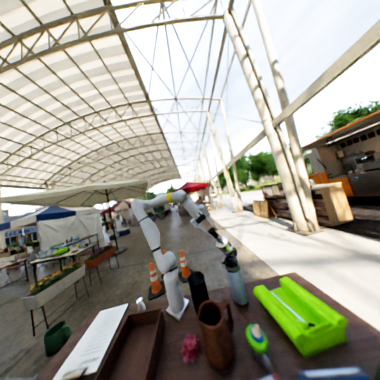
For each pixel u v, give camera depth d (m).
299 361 0.300
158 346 0.405
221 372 0.309
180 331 0.461
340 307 0.393
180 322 0.498
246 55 2.306
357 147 2.570
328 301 0.424
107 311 0.642
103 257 2.151
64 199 3.216
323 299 0.436
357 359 0.272
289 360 0.307
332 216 1.902
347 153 2.770
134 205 0.646
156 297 1.394
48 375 0.390
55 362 0.429
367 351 0.279
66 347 0.482
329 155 2.956
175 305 0.534
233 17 2.337
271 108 2.094
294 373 0.282
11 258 3.976
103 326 0.551
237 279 0.504
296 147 2.168
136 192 5.309
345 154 2.812
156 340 0.403
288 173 2.077
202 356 0.366
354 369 0.205
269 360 0.318
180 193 0.598
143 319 0.515
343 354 0.287
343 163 2.884
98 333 0.519
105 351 0.437
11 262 2.717
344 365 0.269
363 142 2.456
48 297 1.245
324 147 2.981
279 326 0.393
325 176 2.955
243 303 0.493
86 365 0.400
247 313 0.467
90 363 0.405
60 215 4.720
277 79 2.316
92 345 0.469
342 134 2.165
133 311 0.611
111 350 0.388
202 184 7.633
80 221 5.547
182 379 0.323
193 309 0.547
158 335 0.426
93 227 6.198
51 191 2.270
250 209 5.047
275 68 2.323
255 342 0.325
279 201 2.992
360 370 0.204
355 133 2.523
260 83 2.168
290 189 2.081
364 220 1.840
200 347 0.384
